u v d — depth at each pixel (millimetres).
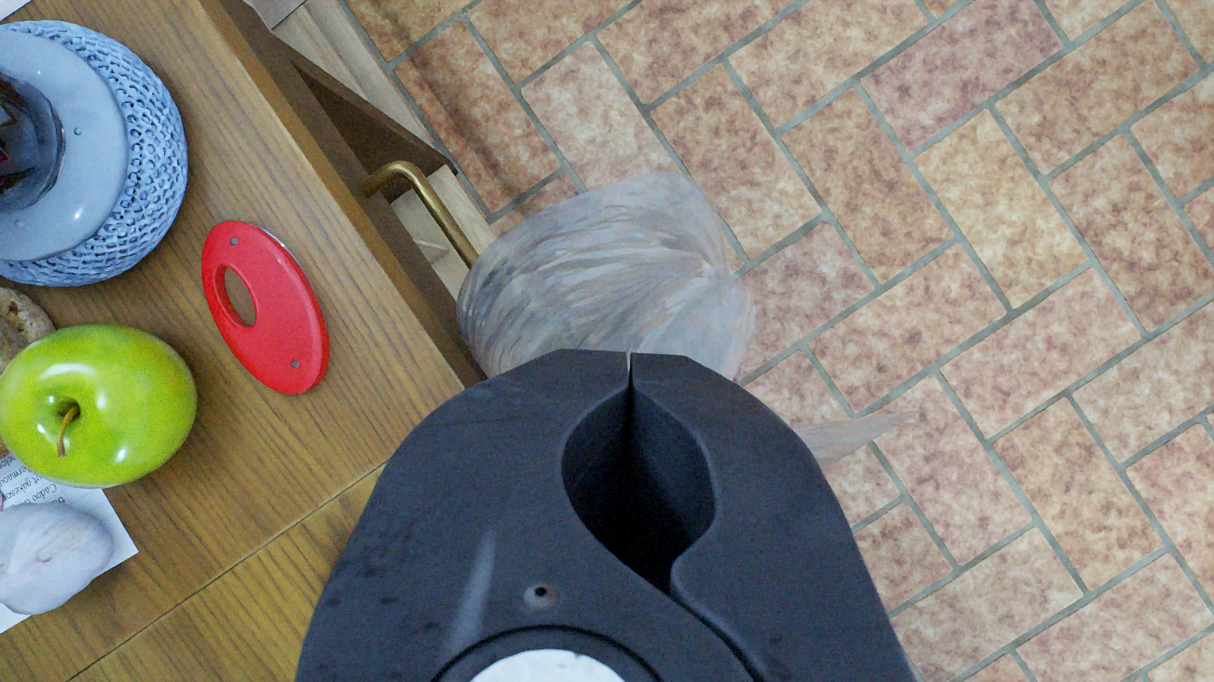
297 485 402
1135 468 1260
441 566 87
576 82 1275
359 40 1190
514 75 1280
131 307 401
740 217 1272
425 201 499
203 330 400
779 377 1281
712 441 115
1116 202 1242
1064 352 1257
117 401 337
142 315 401
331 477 400
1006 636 1283
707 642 79
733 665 77
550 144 1284
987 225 1253
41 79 347
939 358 1269
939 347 1266
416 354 395
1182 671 1271
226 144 395
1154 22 1226
